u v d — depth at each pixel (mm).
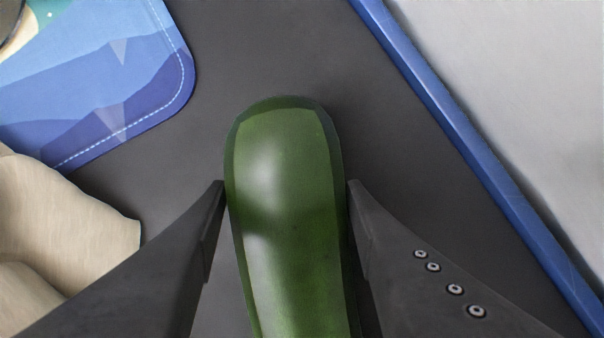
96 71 182
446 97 175
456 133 176
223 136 184
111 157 184
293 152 129
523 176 182
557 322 182
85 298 88
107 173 183
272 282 137
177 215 183
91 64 182
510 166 188
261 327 144
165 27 183
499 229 183
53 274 174
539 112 142
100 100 181
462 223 183
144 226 183
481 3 132
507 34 130
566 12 104
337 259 142
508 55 137
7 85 181
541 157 159
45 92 181
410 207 184
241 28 186
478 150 174
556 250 173
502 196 175
